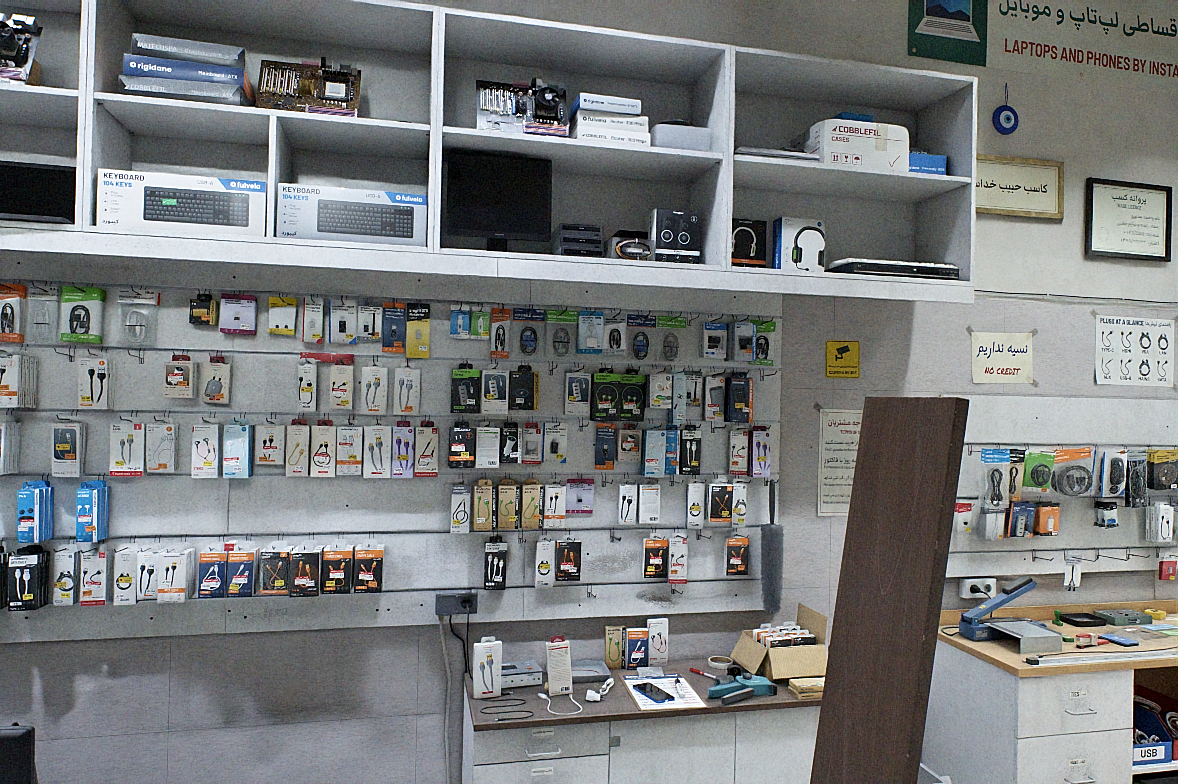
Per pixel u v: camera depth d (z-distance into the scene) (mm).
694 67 2754
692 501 2855
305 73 2463
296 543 2573
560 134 2544
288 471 2518
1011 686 2672
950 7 3188
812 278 2675
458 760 2716
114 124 2339
